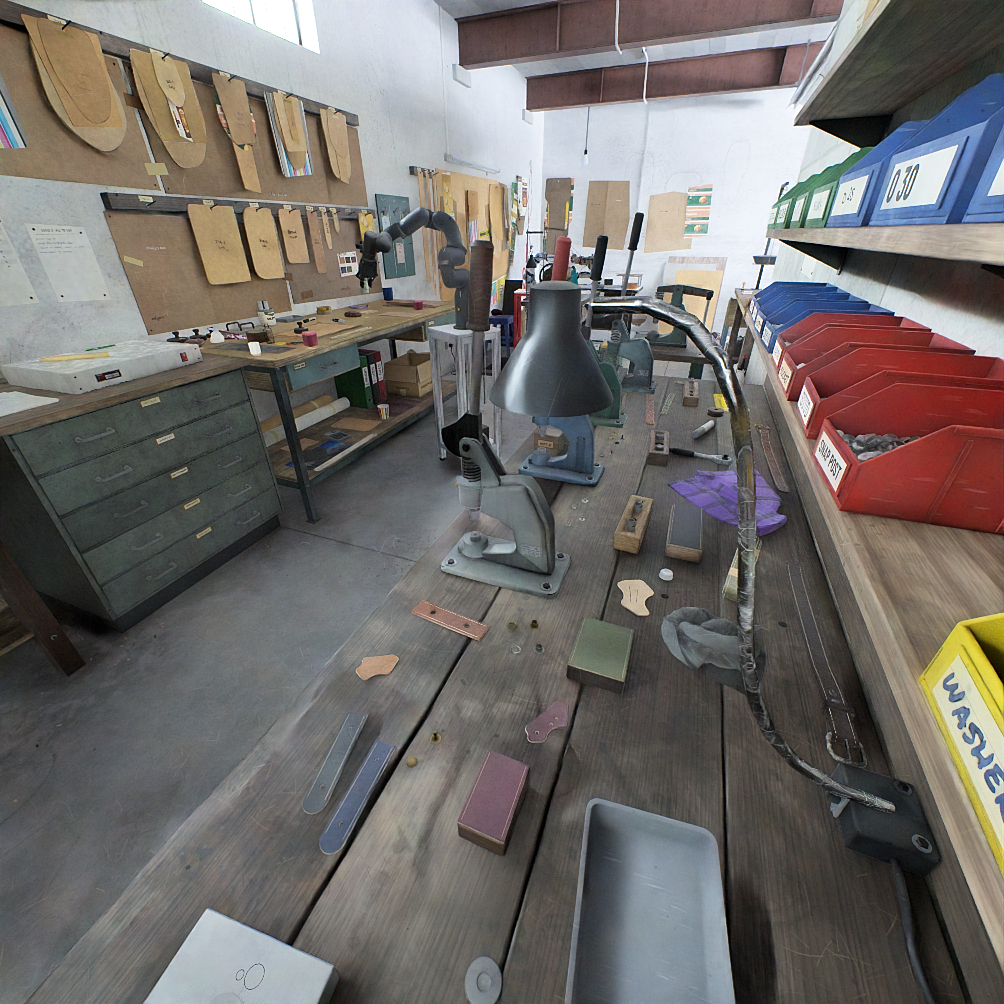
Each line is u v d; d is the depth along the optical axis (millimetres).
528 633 652
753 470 337
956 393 373
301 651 1709
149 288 2185
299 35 2810
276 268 2751
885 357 496
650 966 355
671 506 951
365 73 3200
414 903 390
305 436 2850
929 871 397
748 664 403
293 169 2738
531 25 3915
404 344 4232
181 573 1929
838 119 966
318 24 2783
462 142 4527
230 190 2460
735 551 817
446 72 4073
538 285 385
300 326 2480
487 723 533
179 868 412
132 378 1706
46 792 1281
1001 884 151
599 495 992
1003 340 477
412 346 4361
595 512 932
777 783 473
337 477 2925
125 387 1641
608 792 467
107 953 364
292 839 432
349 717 537
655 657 614
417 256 4171
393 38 3391
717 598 712
